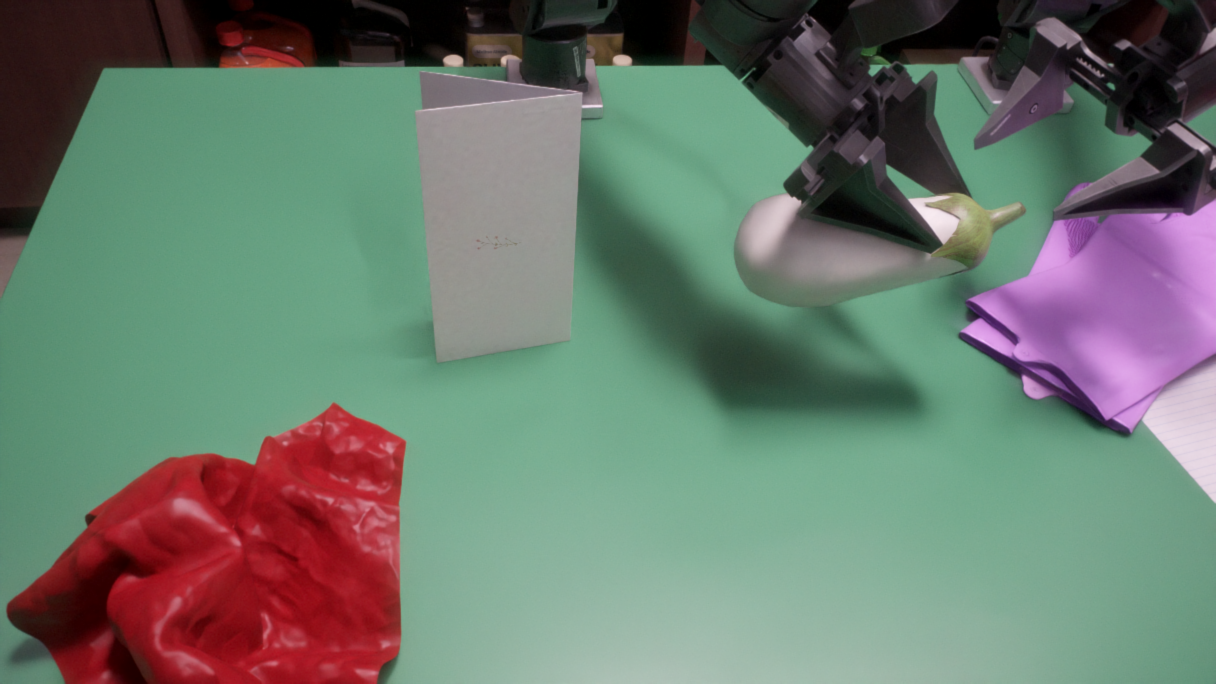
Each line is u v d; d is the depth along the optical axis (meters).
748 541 0.635
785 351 0.756
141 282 0.766
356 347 0.732
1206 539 0.657
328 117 0.936
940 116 1.002
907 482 0.676
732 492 0.661
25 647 0.557
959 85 1.047
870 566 0.627
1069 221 0.873
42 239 0.794
